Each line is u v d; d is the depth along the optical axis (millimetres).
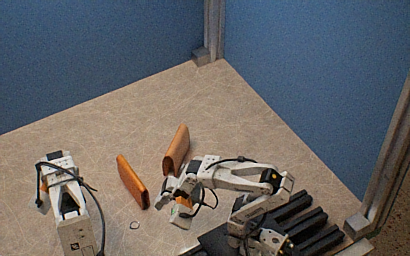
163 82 1548
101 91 1505
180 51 1564
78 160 1373
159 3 1417
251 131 1434
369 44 1066
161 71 1575
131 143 1408
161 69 1570
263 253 1134
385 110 1100
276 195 983
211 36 1531
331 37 1155
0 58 1282
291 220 1265
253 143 1409
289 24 1266
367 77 1108
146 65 1530
